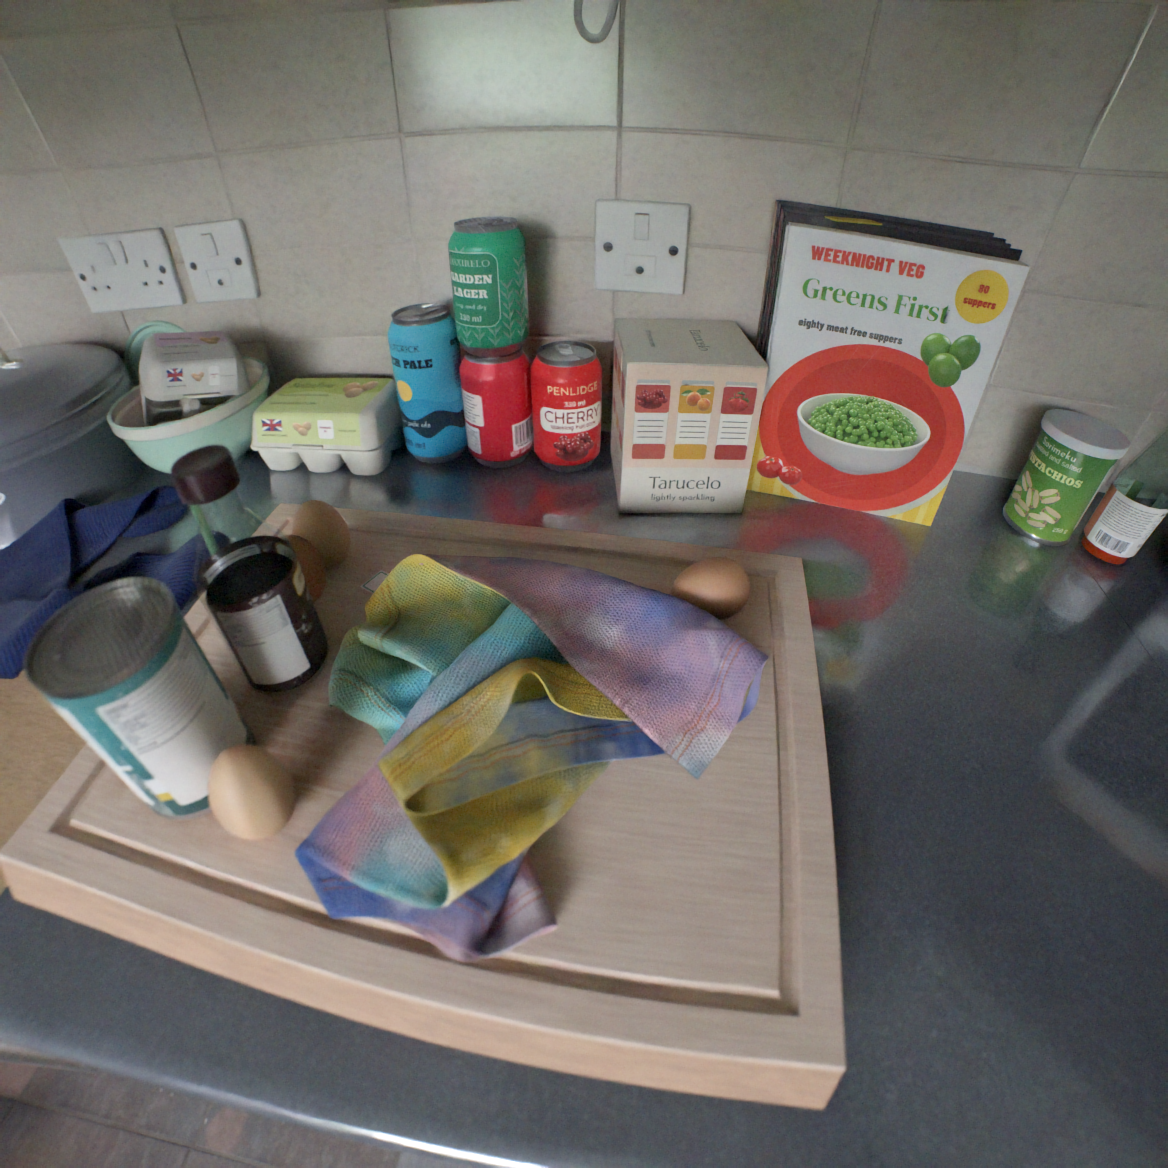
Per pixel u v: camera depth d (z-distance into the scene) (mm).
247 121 473
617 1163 208
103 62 451
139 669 228
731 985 234
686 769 313
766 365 448
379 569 436
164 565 483
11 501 499
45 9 431
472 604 399
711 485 522
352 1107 221
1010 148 410
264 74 447
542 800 278
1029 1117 212
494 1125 218
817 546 508
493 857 250
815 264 419
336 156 491
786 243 416
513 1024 225
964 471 612
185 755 263
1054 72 376
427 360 526
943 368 437
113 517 525
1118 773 332
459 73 436
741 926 253
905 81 394
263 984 251
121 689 223
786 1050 212
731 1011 225
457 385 562
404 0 404
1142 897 275
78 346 587
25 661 223
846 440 507
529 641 356
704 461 506
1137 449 556
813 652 375
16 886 271
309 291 588
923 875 295
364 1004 239
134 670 225
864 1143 209
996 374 538
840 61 393
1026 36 366
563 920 258
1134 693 380
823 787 304
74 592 415
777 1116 218
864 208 463
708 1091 222
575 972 243
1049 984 248
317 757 320
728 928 253
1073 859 293
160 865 271
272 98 459
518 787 286
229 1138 820
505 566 396
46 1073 873
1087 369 513
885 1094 221
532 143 470
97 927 267
